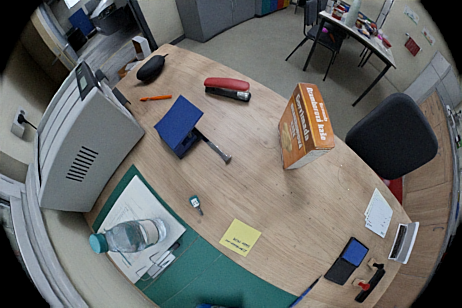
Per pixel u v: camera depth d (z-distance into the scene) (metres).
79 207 0.284
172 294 0.261
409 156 0.292
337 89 1.341
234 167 0.378
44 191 0.146
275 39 1.655
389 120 0.303
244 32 1.733
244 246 0.312
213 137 0.407
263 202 0.346
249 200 0.350
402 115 0.247
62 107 0.255
